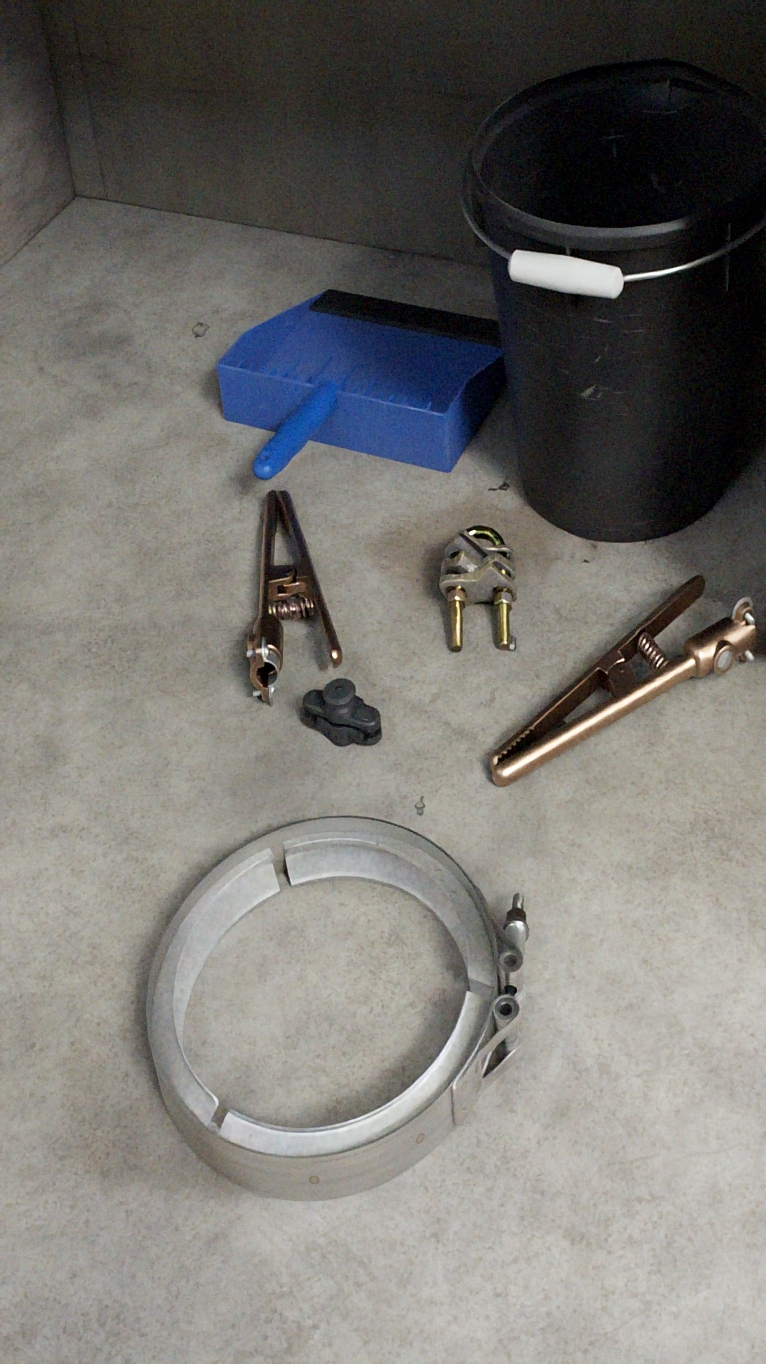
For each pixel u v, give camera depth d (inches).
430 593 49.43
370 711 44.66
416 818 42.95
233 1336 33.34
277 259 65.24
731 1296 32.78
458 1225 34.54
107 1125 37.27
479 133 48.58
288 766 44.85
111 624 50.07
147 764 45.52
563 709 44.47
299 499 53.58
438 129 60.71
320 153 63.83
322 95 62.41
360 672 47.25
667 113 50.67
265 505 52.56
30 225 68.38
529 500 51.98
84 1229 35.45
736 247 45.06
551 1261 33.73
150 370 60.33
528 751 43.23
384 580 50.11
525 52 57.40
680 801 42.34
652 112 50.86
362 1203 35.16
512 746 43.55
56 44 67.41
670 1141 35.39
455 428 53.41
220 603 50.20
